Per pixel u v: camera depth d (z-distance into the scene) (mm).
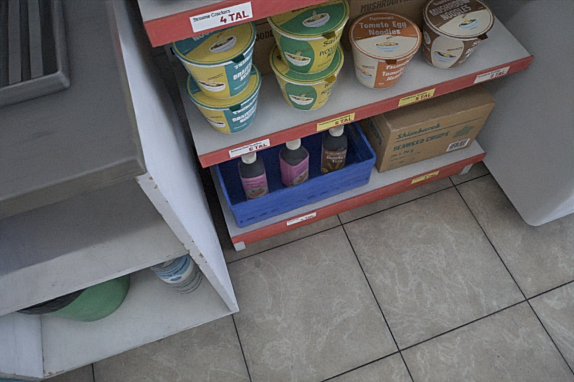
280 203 1069
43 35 440
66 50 424
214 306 1045
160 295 1064
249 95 754
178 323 1027
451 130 1090
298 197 1077
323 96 830
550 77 938
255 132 844
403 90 886
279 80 803
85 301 890
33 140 375
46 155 366
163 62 1013
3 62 421
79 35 443
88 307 923
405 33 820
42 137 376
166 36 560
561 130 955
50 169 358
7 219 710
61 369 983
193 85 771
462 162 1193
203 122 862
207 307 1045
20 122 386
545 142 1015
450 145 1165
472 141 1187
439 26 827
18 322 950
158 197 495
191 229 646
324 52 720
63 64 399
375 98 877
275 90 898
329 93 846
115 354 1011
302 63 742
